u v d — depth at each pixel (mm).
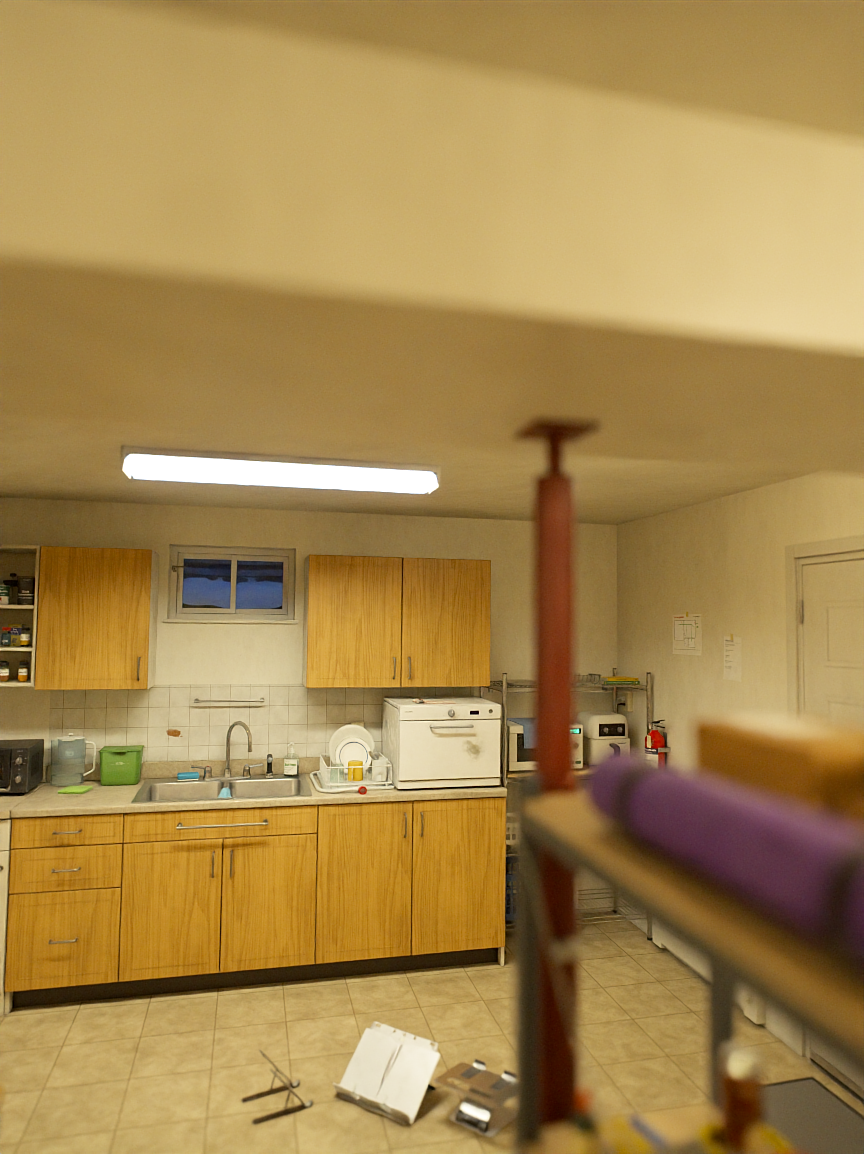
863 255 1008
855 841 668
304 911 3728
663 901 840
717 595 3831
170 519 4273
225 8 805
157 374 1137
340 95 853
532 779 1276
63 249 776
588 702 4797
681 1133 1272
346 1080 2898
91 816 3530
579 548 4839
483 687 4603
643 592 4555
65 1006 3499
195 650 4266
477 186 885
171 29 813
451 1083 2948
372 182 856
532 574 4756
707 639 3906
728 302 956
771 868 718
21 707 4046
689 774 949
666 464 3054
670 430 1428
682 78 900
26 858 3458
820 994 614
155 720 4190
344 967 3831
